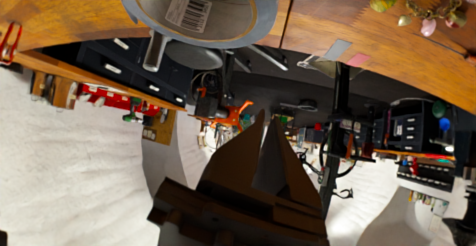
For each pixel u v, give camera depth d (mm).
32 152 725
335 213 3578
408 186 2272
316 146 7851
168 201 54
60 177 930
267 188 94
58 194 866
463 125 1040
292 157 96
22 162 630
